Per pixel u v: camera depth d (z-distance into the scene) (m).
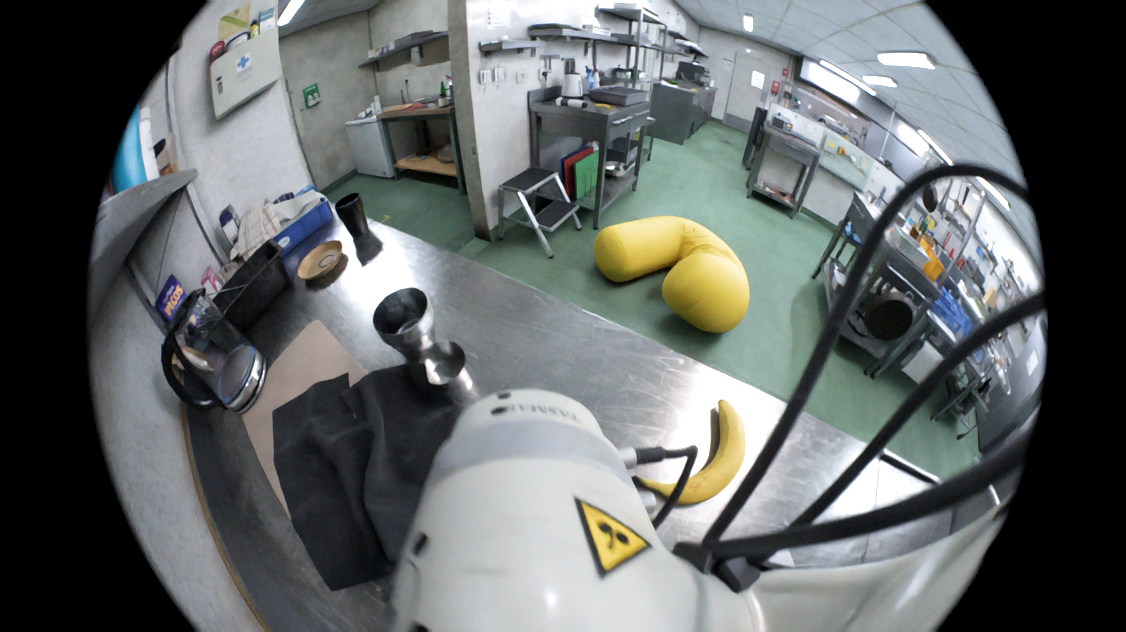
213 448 0.260
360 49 2.142
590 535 0.051
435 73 2.349
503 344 0.469
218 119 0.286
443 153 2.561
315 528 0.248
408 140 2.931
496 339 0.474
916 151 2.222
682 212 2.514
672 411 0.402
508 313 0.508
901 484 0.252
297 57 1.445
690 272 1.385
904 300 0.921
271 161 0.614
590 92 1.793
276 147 0.603
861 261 0.053
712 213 2.555
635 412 0.402
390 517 0.274
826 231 2.677
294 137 0.653
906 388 1.310
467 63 1.163
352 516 0.273
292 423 0.342
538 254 2.055
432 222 2.341
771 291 1.911
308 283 0.560
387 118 2.347
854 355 1.543
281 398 0.369
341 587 0.203
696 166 3.350
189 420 0.217
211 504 0.151
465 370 0.395
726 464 0.317
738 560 0.058
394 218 2.423
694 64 3.817
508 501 0.058
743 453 0.327
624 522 0.060
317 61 1.741
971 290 0.737
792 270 2.096
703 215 2.513
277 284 0.517
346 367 0.422
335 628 0.155
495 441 0.083
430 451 0.330
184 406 0.222
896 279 0.985
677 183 2.925
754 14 1.935
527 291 0.541
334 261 0.572
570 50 1.730
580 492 0.064
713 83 4.813
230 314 0.391
